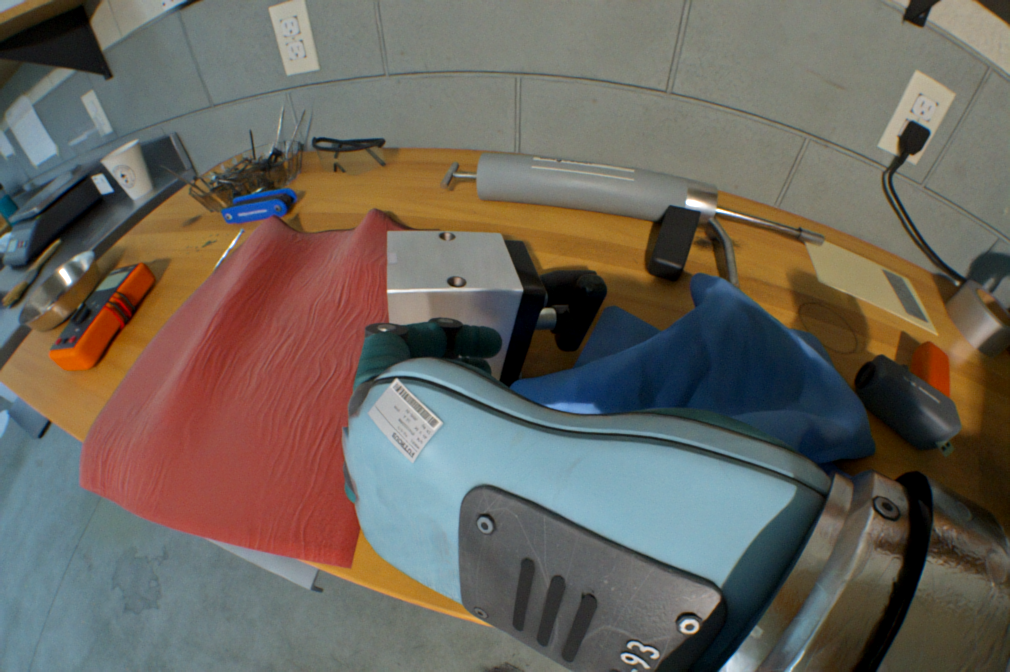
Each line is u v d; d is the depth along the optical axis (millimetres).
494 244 204
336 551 200
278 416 247
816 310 330
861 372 266
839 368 287
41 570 849
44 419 1172
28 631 709
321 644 893
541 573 51
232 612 909
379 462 63
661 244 325
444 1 327
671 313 312
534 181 365
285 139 528
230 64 399
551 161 359
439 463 57
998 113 202
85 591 852
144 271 318
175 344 286
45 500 1007
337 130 508
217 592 935
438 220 385
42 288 313
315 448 235
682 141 429
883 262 410
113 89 403
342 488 221
